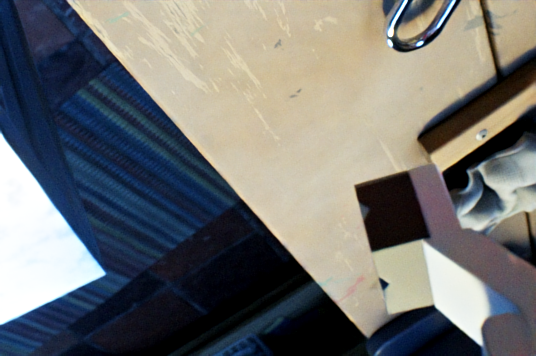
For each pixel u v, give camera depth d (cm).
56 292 67.6
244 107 31.1
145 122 157.1
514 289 9.7
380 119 35.5
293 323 218.1
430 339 54.2
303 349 235.4
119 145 158.6
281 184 35.8
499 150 42.3
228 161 33.0
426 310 51.5
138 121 156.1
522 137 37.5
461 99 37.2
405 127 36.8
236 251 203.8
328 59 31.2
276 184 35.6
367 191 12.2
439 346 53.9
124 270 188.8
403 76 34.0
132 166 164.5
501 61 36.5
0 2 94.6
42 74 139.0
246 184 34.7
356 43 31.3
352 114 34.4
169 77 28.4
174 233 186.7
